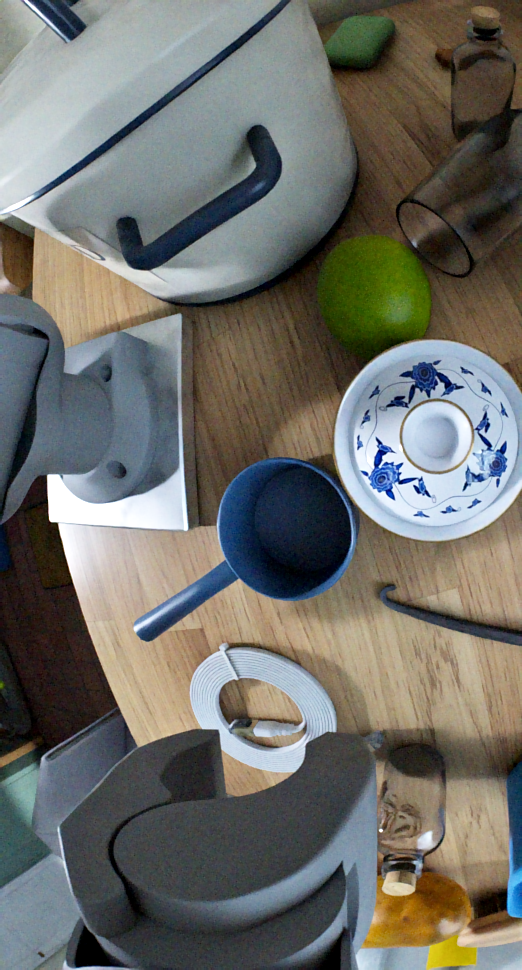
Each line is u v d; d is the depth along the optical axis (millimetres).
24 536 1576
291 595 175
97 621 259
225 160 127
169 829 54
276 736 206
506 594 174
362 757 97
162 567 242
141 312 266
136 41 70
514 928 78
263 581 187
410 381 142
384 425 142
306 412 218
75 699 1420
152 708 238
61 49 78
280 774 201
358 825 65
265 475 207
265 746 207
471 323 192
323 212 195
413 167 209
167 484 225
